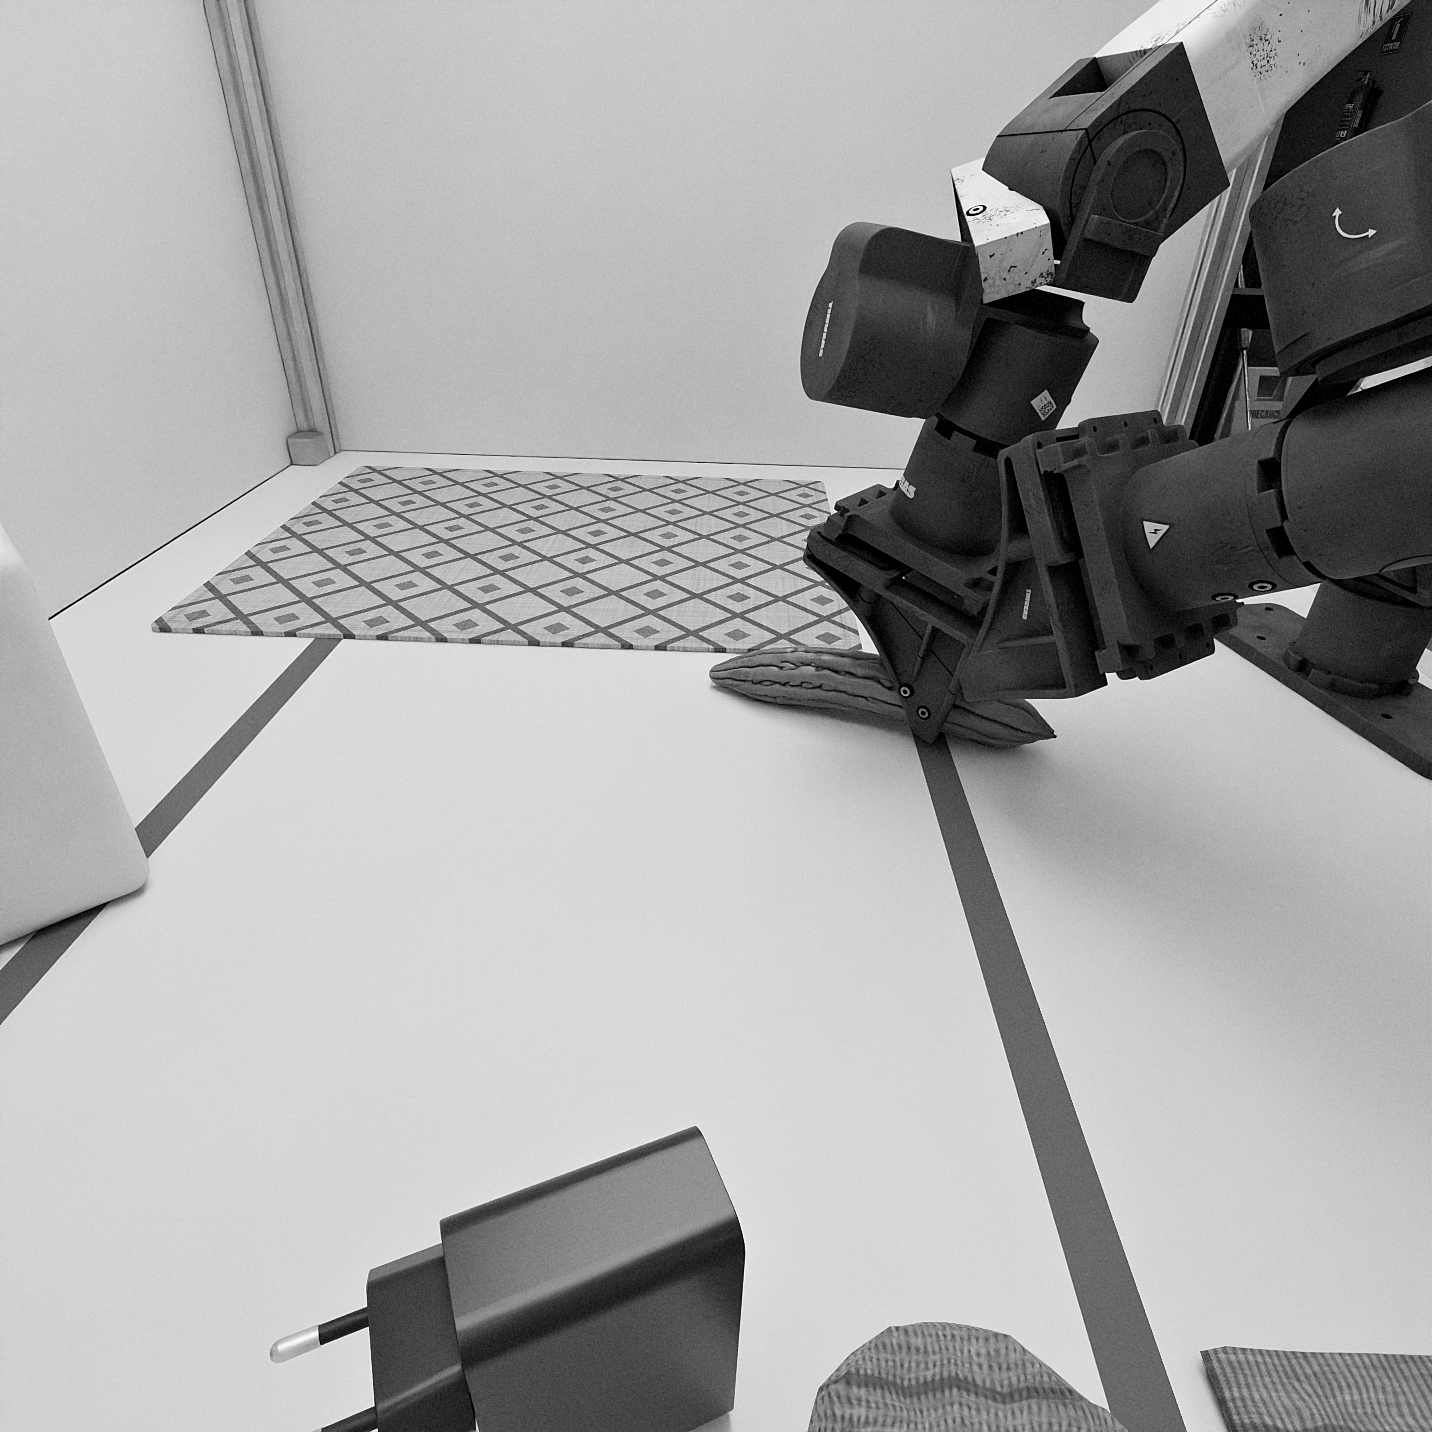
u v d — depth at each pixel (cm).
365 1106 29.1
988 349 37.4
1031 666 37.5
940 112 77.4
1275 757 48.2
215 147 75.1
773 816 42.7
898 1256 25.4
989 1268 25.2
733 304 86.0
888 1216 26.4
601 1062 30.7
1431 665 58.8
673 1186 18.4
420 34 75.6
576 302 86.3
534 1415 17.8
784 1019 32.5
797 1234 25.9
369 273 85.6
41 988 32.8
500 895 37.6
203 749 46.3
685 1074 30.4
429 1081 29.9
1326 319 25.6
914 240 34.3
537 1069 30.4
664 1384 19.4
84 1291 24.1
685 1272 17.4
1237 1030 32.6
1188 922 37.3
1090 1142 28.6
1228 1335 23.9
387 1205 26.3
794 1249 25.5
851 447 92.9
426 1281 17.9
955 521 41.4
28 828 32.9
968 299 35.2
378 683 52.6
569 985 33.6
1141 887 39.1
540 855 39.9
